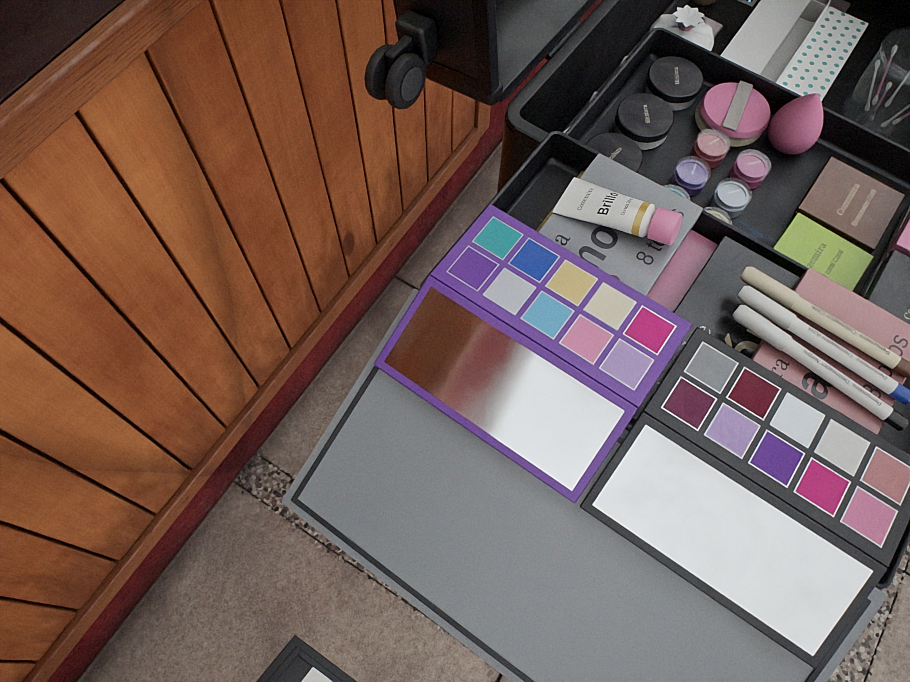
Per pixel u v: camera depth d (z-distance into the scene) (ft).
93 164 2.259
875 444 1.399
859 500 1.351
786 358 1.506
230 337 3.586
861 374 1.468
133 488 3.512
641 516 1.412
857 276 1.796
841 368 1.496
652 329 1.504
